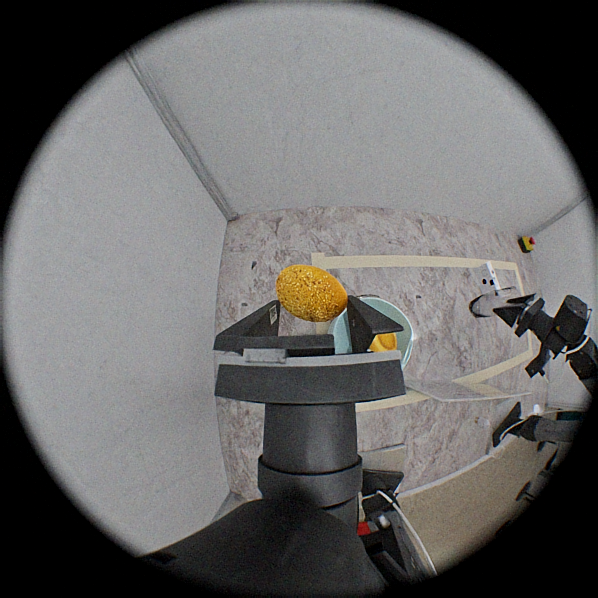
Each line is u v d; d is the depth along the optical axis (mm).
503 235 439
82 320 102
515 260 409
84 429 66
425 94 131
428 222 463
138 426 148
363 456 310
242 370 84
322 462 58
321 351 87
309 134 264
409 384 274
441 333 382
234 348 92
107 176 106
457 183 320
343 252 452
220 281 456
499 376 324
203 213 368
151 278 223
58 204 52
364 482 268
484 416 300
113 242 144
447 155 249
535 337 324
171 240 267
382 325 92
